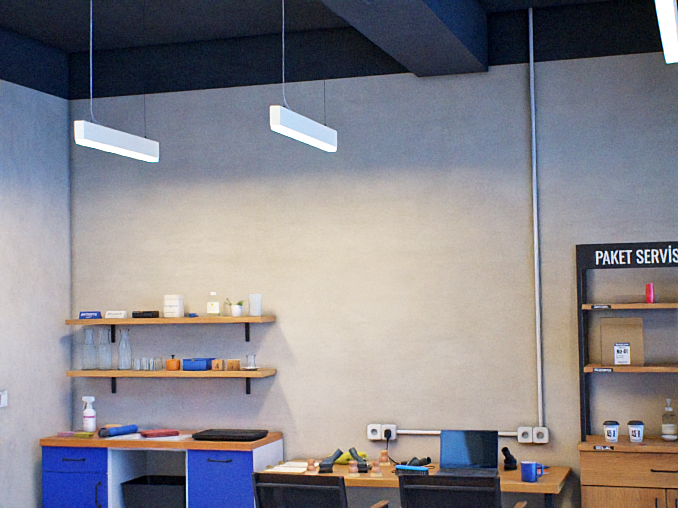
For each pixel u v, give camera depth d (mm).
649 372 5900
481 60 6005
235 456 6091
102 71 6939
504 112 6171
